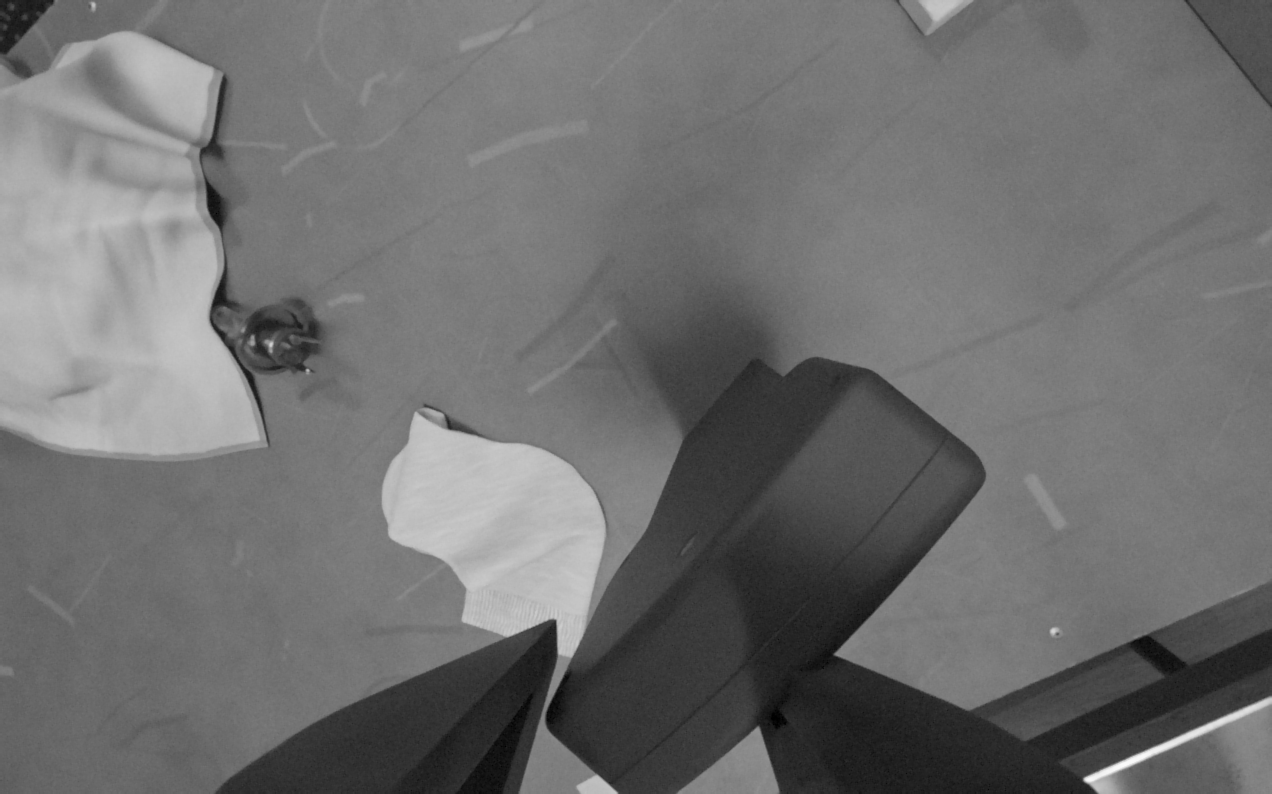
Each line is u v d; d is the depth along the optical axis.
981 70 0.270
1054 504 0.285
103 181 0.318
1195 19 0.253
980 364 0.284
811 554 0.095
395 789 0.062
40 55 0.359
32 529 0.403
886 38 0.275
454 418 0.337
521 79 0.308
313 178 0.336
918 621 0.303
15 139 0.293
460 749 0.079
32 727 0.424
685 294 0.305
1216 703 0.311
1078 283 0.273
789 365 0.300
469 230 0.323
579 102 0.304
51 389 0.342
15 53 0.362
